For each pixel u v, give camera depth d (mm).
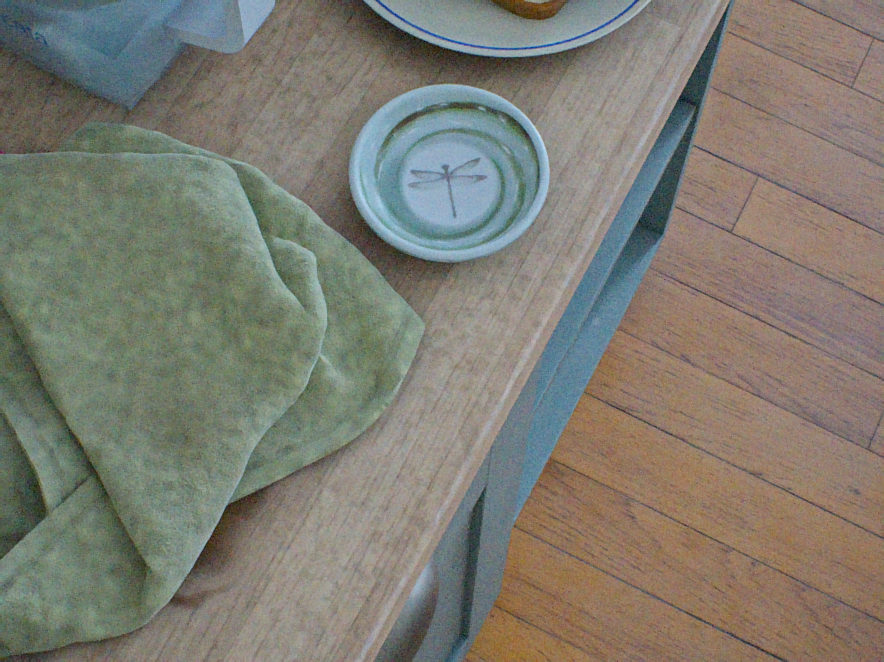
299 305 691
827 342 1690
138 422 692
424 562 716
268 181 742
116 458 681
